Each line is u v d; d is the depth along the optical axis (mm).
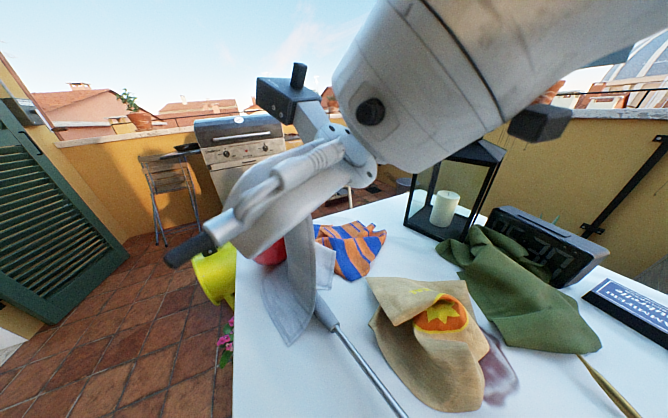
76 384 645
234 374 188
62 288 929
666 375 152
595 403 143
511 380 167
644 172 701
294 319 243
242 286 301
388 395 149
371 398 166
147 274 1218
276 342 219
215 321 907
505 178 1258
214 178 1266
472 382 144
